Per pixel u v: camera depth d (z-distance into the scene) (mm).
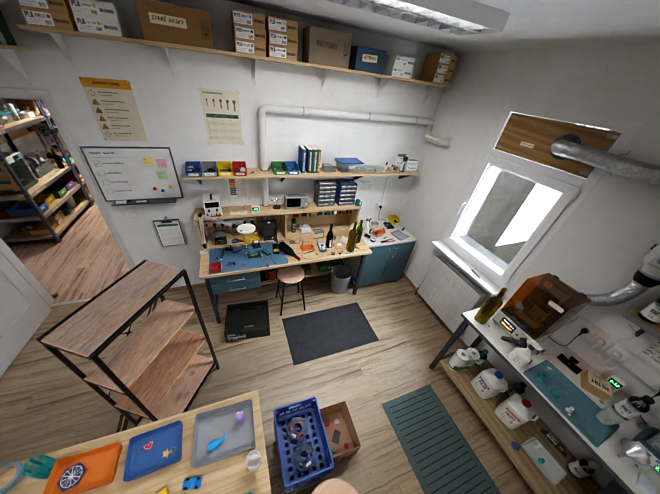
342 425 1947
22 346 2135
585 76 1510
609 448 1251
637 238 1395
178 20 1424
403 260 3191
